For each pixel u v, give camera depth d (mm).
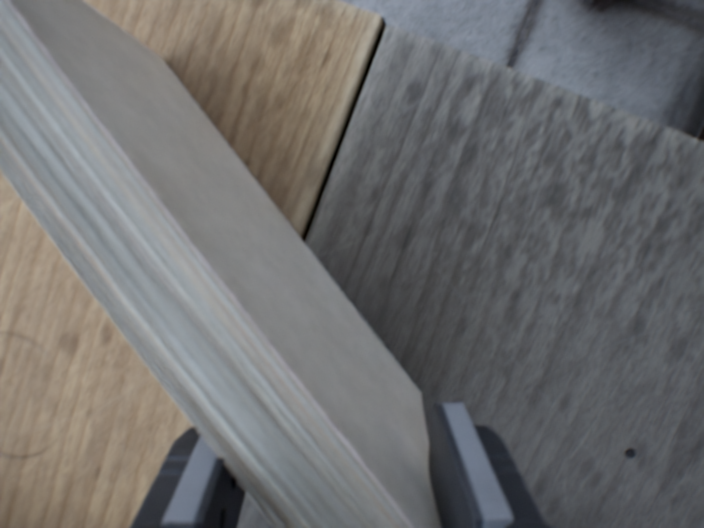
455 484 90
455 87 182
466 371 190
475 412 191
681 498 186
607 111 177
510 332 187
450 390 192
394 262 190
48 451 214
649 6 869
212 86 192
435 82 183
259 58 189
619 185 179
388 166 187
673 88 876
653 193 178
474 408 191
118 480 211
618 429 186
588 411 187
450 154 184
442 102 183
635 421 185
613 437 186
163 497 85
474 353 190
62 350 209
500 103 181
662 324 181
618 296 182
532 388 188
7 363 212
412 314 191
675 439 184
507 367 189
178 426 206
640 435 185
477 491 83
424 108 184
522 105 180
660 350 182
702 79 870
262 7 187
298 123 189
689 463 184
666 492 186
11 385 213
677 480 185
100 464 211
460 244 187
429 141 185
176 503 79
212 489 82
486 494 82
